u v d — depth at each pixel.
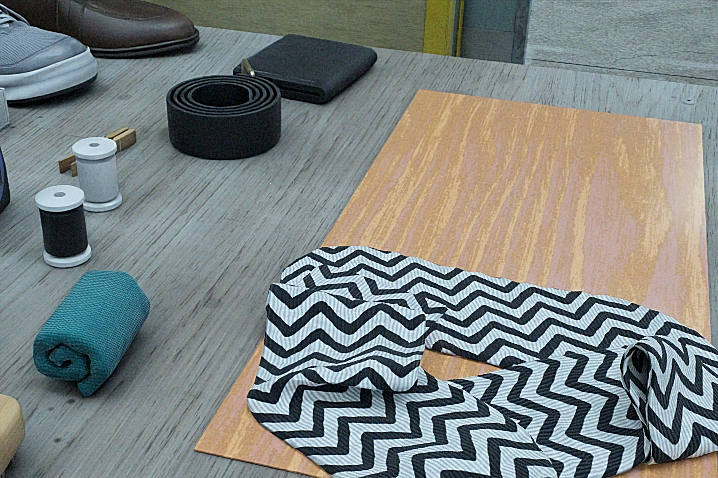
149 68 0.906
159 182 0.711
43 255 0.621
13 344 0.541
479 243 0.646
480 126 0.810
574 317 0.569
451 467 0.449
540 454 0.464
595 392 0.506
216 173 0.726
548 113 0.837
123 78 0.883
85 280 0.527
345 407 0.495
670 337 0.502
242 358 0.535
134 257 0.622
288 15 2.387
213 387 0.513
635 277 0.615
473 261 0.626
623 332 0.557
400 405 0.497
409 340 0.525
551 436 0.481
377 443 0.473
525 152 0.769
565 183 0.724
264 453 0.469
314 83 0.839
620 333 0.556
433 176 0.728
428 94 0.867
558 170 0.743
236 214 0.674
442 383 0.510
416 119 0.819
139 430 0.483
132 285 0.532
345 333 0.537
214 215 0.671
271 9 2.391
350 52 0.906
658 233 0.664
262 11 2.400
